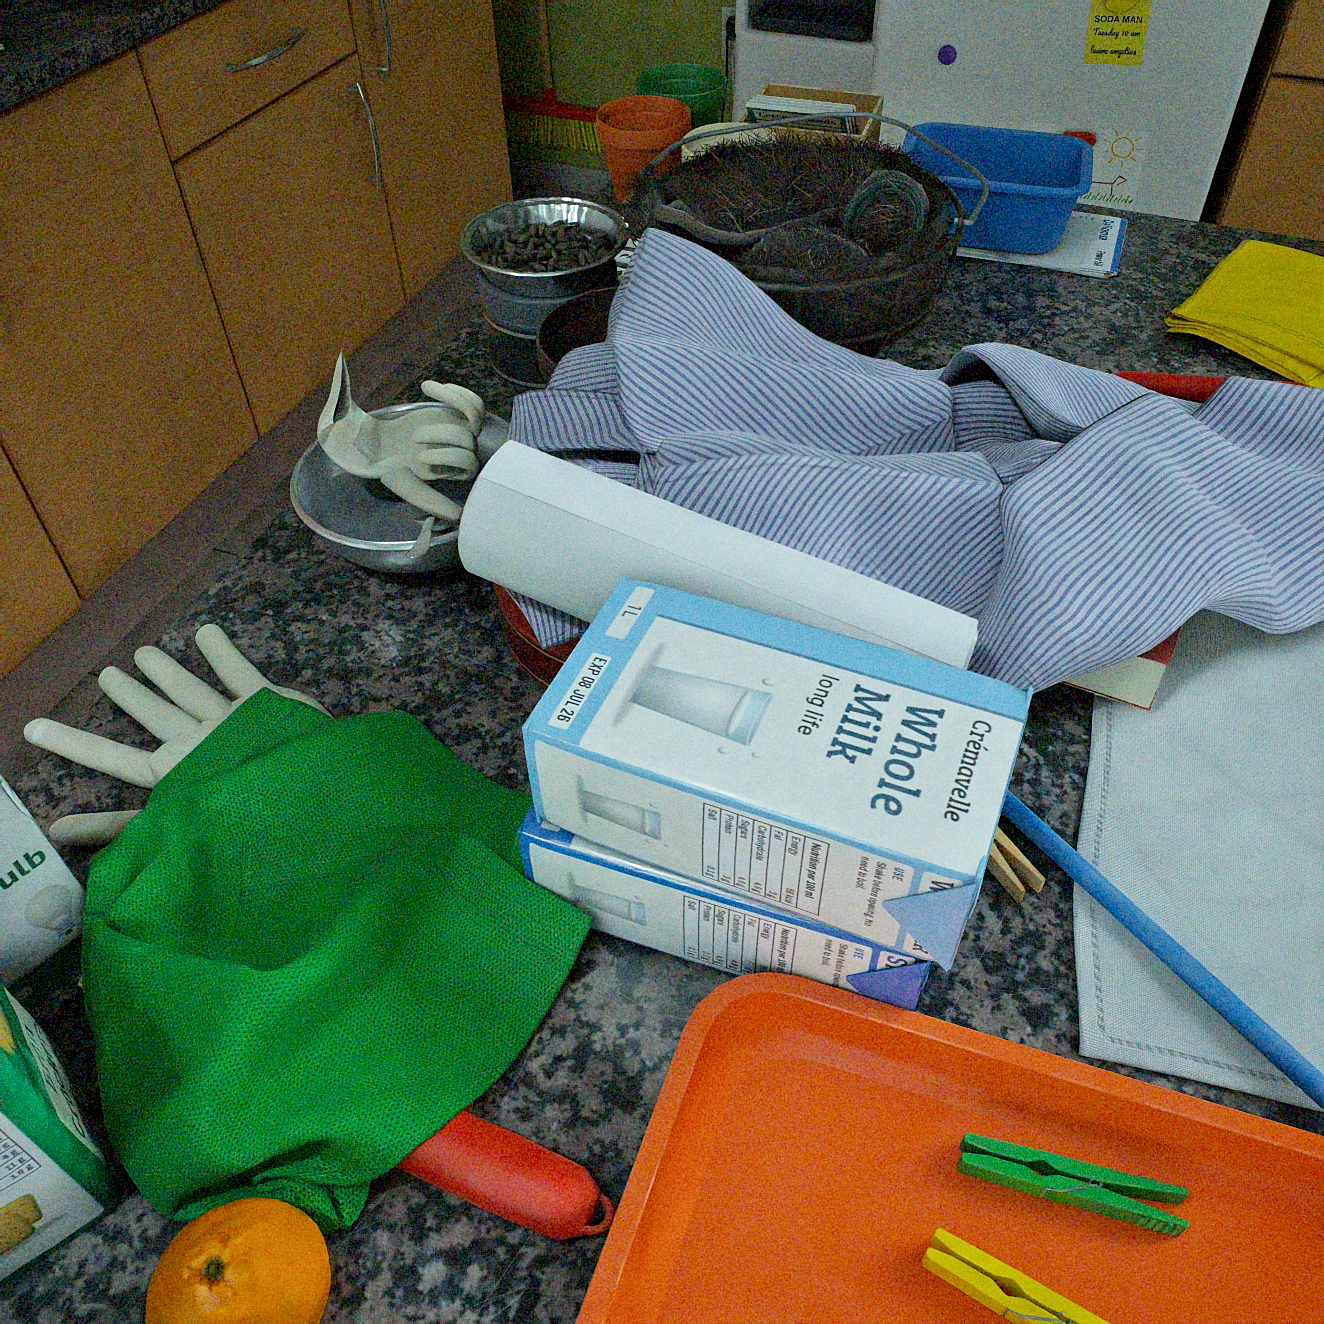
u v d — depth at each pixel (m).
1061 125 1.925
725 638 0.445
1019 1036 0.464
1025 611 0.516
